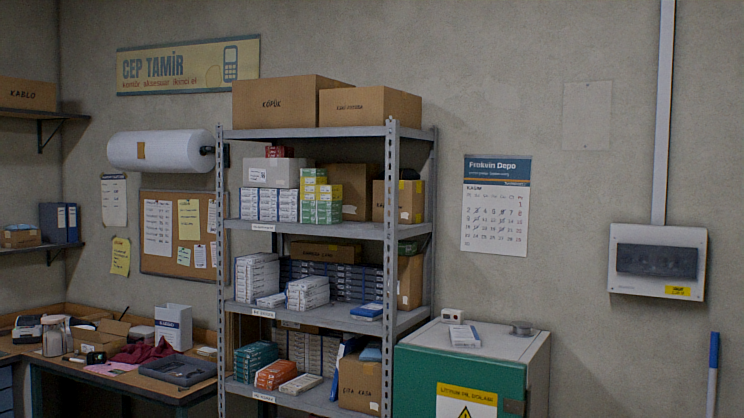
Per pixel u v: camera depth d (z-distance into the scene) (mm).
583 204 2014
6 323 3111
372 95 1956
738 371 1820
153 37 2965
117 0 3078
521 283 2136
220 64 2750
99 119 3205
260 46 2641
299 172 2235
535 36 2057
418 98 2190
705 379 1866
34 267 3268
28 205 3220
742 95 1770
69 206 3245
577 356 2055
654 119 1891
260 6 2628
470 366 1780
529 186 2097
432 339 1966
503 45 2113
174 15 2886
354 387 2063
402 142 2331
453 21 2198
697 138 1836
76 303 3406
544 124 2061
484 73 2153
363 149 2418
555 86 2035
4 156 3089
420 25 2263
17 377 2756
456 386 1806
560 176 2046
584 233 2019
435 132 2218
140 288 3129
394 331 1961
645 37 1889
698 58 1820
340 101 2019
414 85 2291
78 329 2635
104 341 2781
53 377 3401
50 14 3280
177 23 2879
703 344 1863
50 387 3386
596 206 1994
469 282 2232
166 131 2690
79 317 3336
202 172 2656
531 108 2079
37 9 3210
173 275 2976
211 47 2771
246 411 2819
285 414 2581
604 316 2004
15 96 2852
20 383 2747
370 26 2367
